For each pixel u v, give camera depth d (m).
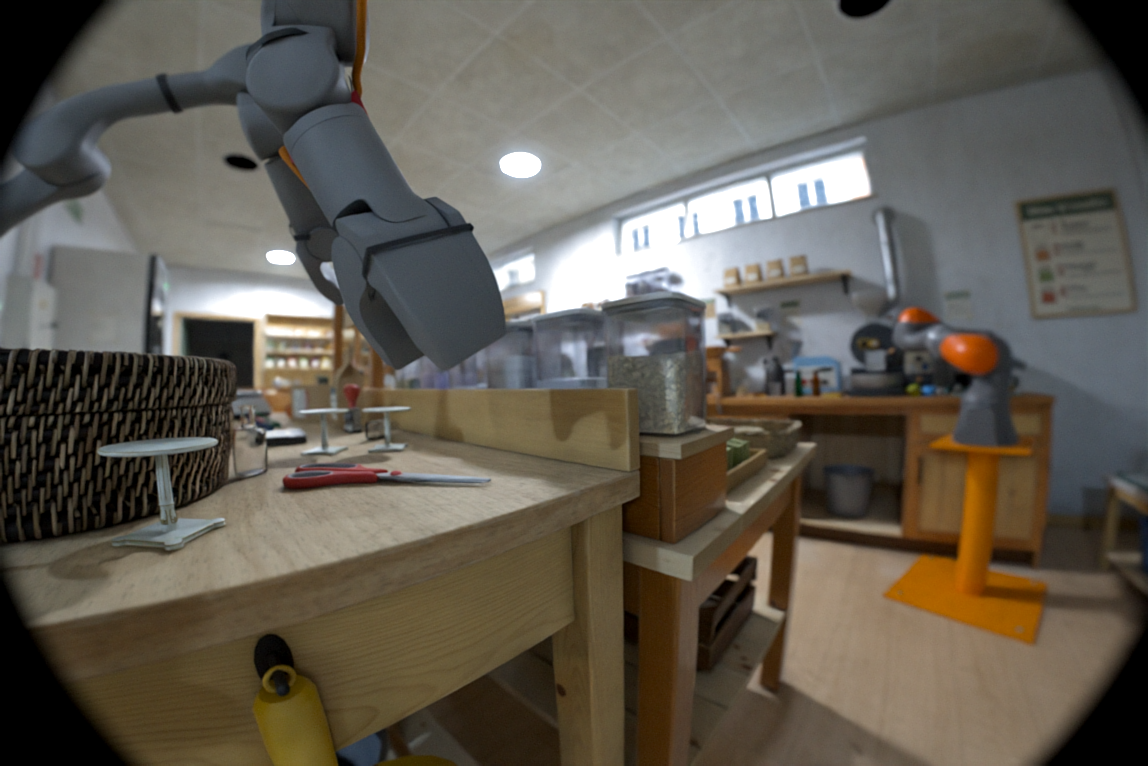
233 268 4.439
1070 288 1.418
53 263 1.471
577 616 0.359
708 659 0.674
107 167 0.267
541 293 4.123
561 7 1.387
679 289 3.098
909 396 1.605
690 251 3.022
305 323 5.340
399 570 0.200
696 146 2.554
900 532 1.555
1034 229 1.517
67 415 0.152
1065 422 1.450
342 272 0.241
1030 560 1.188
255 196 2.743
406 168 2.688
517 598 0.309
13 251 1.107
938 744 0.579
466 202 3.372
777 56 1.633
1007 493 1.246
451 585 0.264
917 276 1.971
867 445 2.169
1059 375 1.474
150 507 0.199
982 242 1.714
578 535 0.357
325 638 0.193
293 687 0.155
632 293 3.242
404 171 2.728
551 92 1.980
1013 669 0.716
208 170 2.232
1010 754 0.489
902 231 2.010
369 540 0.205
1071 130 1.318
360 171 0.219
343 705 0.192
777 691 0.868
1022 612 0.918
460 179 2.942
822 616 1.186
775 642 0.884
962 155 1.730
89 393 0.162
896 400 1.558
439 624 0.252
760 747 0.691
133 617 0.105
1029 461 1.196
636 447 0.383
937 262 1.889
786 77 1.782
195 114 1.656
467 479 0.336
